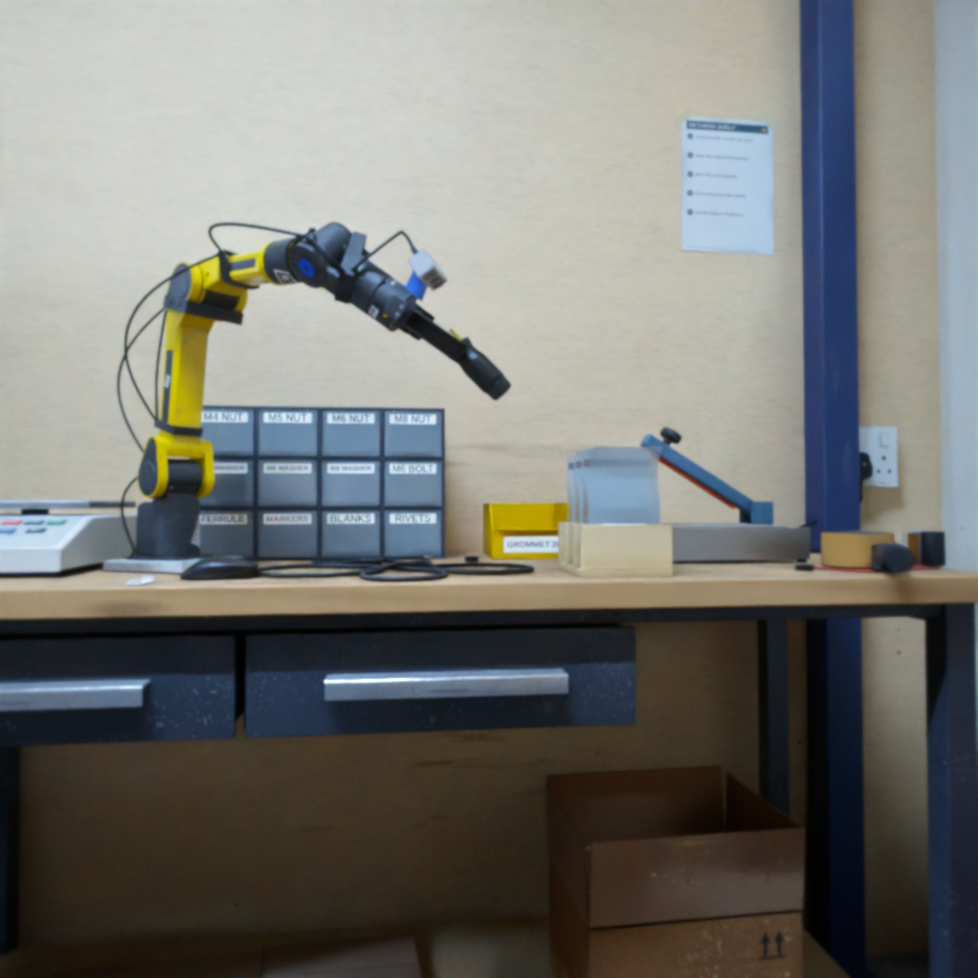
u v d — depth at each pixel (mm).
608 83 1658
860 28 1728
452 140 1616
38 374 1512
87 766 1505
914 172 1735
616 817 1399
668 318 1661
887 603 1011
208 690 939
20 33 1522
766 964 1161
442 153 1613
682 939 1142
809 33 1647
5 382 1504
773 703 1567
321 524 1337
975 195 1625
